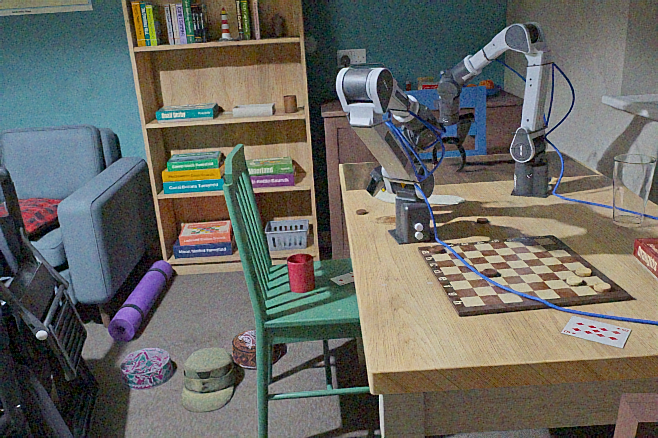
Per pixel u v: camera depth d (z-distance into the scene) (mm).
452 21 3006
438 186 1716
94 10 2954
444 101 1698
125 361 2209
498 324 963
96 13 2959
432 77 2958
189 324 2605
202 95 3070
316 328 1667
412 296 1074
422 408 900
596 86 2069
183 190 2970
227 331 2527
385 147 1179
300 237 3261
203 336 2499
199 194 2966
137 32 2744
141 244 2964
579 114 2221
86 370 2020
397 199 1324
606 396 926
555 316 976
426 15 2994
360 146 2806
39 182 2899
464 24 3011
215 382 2070
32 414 1640
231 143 3155
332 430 1890
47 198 2667
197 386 2071
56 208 2600
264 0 2927
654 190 1743
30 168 2882
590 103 2124
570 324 947
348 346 2357
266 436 1775
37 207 2561
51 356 1694
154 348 2268
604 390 922
